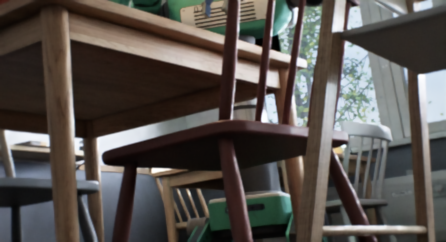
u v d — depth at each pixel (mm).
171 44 1543
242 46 1674
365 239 1476
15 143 3769
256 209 2205
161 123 4672
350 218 1499
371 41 1152
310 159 1059
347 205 1501
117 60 1670
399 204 3763
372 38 1136
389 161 3938
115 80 1836
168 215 3603
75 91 1908
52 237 3790
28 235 3681
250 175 2321
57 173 1224
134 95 2002
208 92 1989
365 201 3303
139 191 4361
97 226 2172
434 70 1368
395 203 3778
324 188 1059
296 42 1443
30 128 2087
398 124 4104
